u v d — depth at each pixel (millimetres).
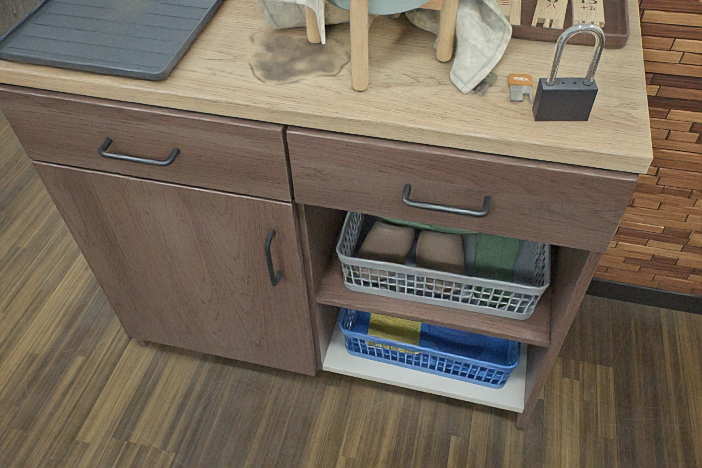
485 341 1379
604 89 831
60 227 1781
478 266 1186
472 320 1130
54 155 1006
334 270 1215
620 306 1554
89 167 1007
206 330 1327
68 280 1654
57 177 1048
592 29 701
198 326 1323
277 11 904
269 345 1308
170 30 937
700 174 1237
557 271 1152
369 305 1158
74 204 1095
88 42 918
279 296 1156
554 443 1329
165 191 1005
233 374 1456
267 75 873
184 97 852
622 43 882
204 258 1122
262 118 845
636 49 890
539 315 1134
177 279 1200
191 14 967
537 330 1113
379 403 1398
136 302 1310
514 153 785
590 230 840
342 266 1136
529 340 1105
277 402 1406
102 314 1579
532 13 955
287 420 1377
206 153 913
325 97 837
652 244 1407
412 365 1338
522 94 822
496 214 861
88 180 1033
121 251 1174
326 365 1366
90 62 885
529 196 821
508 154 788
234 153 899
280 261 1071
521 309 1140
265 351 1333
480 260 1198
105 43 917
